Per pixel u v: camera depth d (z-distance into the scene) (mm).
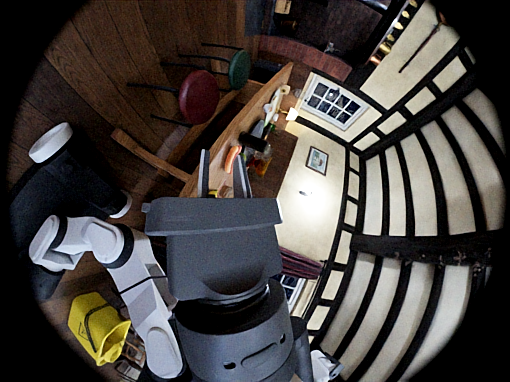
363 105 1371
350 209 1674
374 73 868
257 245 77
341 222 1563
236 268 63
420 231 670
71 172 176
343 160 2008
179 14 277
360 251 1305
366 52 703
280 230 1460
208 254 60
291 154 1819
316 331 943
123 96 361
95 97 229
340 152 2069
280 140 1904
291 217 1534
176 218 59
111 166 458
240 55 517
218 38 642
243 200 87
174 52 456
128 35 179
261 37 1068
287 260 1294
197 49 576
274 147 1838
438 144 607
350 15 585
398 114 1067
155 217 56
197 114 508
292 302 1183
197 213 67
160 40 329
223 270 59
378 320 531
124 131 464
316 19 863
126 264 190
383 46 493
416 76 515
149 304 148
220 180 490
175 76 585
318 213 1594
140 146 577
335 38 1016
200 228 63
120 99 354
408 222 849
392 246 829
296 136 1897
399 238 790
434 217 553
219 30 584
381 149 1642
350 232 1527
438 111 518
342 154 2059
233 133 394
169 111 714
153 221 56
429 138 744
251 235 79
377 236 1087
